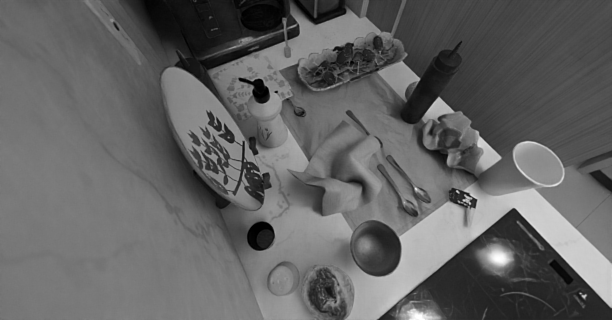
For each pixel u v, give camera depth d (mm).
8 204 104
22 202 110
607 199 1464
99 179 169
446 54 407
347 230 440
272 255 416
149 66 487
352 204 453
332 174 481
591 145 467
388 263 363
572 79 435
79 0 302
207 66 596
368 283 401
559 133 500
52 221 120
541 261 421
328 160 502
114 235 156
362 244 410
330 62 625
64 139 156
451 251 428
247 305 334
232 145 438
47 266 107
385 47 657
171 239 224
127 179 203
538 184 373
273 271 336
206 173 297
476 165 510
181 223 262
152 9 723
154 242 195
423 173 497
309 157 506
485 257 421
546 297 396
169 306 173
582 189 1490
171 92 293
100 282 129
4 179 108
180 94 323
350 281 377
